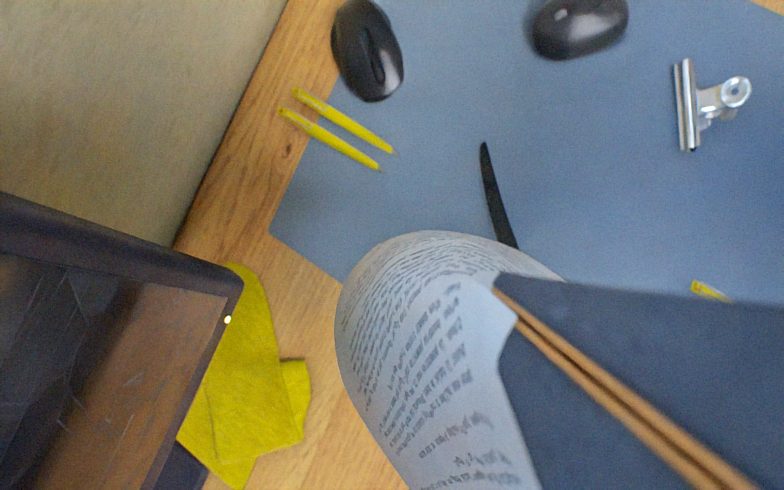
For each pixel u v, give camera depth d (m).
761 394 0.053
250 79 0.522
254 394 0.453
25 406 0.178
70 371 0.193
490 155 0.474
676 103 0.460
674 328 0.065
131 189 0.418
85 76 0.333
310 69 0.511
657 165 0.454
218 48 0.453
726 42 0.463
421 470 0.227
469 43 0.494
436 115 0.486
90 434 0.222
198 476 0.447
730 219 0.439
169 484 0.448
